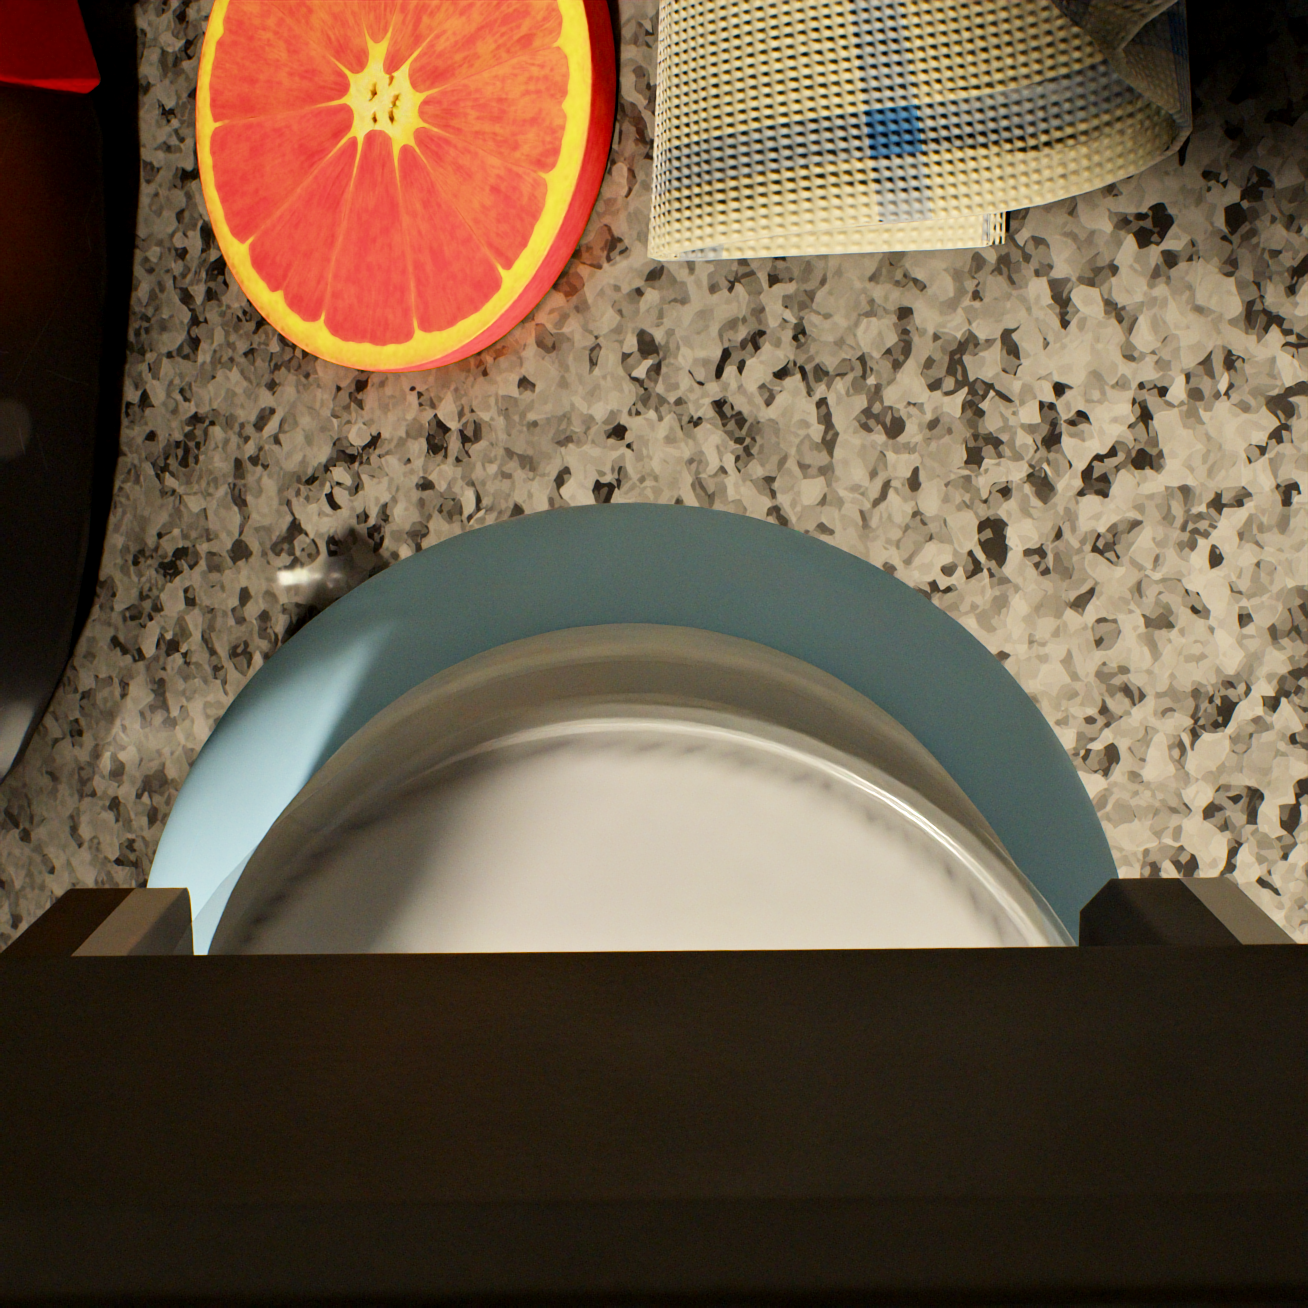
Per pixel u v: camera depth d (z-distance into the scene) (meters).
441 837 0.138
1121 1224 0.079
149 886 0.196
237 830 0.190
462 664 0.184
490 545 0.192
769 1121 0.085
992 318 0.332
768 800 0.138
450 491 0.387
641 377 0.365
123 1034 0.093
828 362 0.347
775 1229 0.079
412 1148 0.084
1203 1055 0.090
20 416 0.407
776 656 0.181
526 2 0.366
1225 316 0.314
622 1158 0.083
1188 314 0.317
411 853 0.138
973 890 0.139
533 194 0.367
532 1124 0.085
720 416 0.358
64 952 0.146
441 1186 0.081
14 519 0.410
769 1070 0.089
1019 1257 0.079
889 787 0.169
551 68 0.364
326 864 0.138
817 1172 0.082
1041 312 0.328
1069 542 0.328
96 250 0.414
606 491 0.370
